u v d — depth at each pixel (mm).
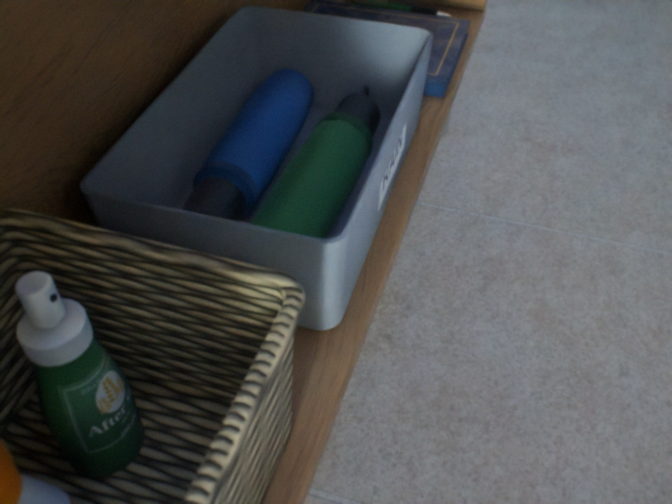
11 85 411
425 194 887
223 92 644
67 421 366
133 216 457
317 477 606
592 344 710
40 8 420
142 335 427
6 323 418
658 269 787
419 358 699
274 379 347
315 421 442
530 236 828
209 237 449
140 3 521
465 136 980
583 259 799
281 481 413
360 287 526
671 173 915
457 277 780
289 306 339
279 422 387
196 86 591
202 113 610
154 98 571
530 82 1085
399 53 641
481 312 742
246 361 409
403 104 530
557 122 1003
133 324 422
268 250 440
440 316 739
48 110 448
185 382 446
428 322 733
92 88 487
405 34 627
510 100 1047
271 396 351
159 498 401
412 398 664
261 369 312
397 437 634
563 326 727
